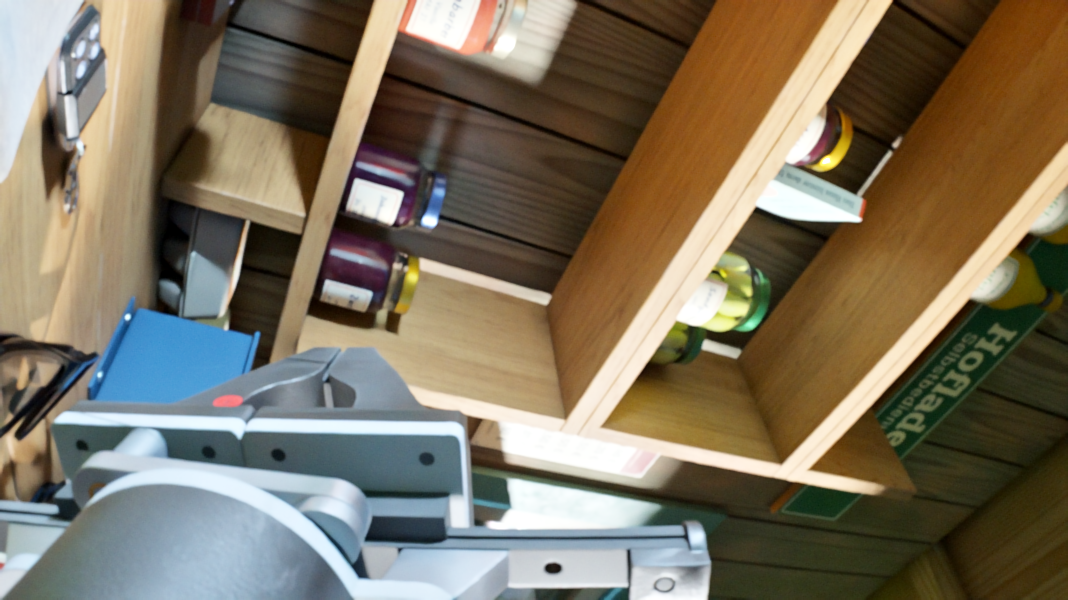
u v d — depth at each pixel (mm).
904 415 1144
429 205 681
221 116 671
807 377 855
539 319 873
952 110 727
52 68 269
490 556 126
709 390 912
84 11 275
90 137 358
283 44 677
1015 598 1368
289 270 852
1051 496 1371
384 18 496
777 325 936
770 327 949
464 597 118
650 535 130
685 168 651
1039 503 1394
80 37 272
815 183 687
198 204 587
